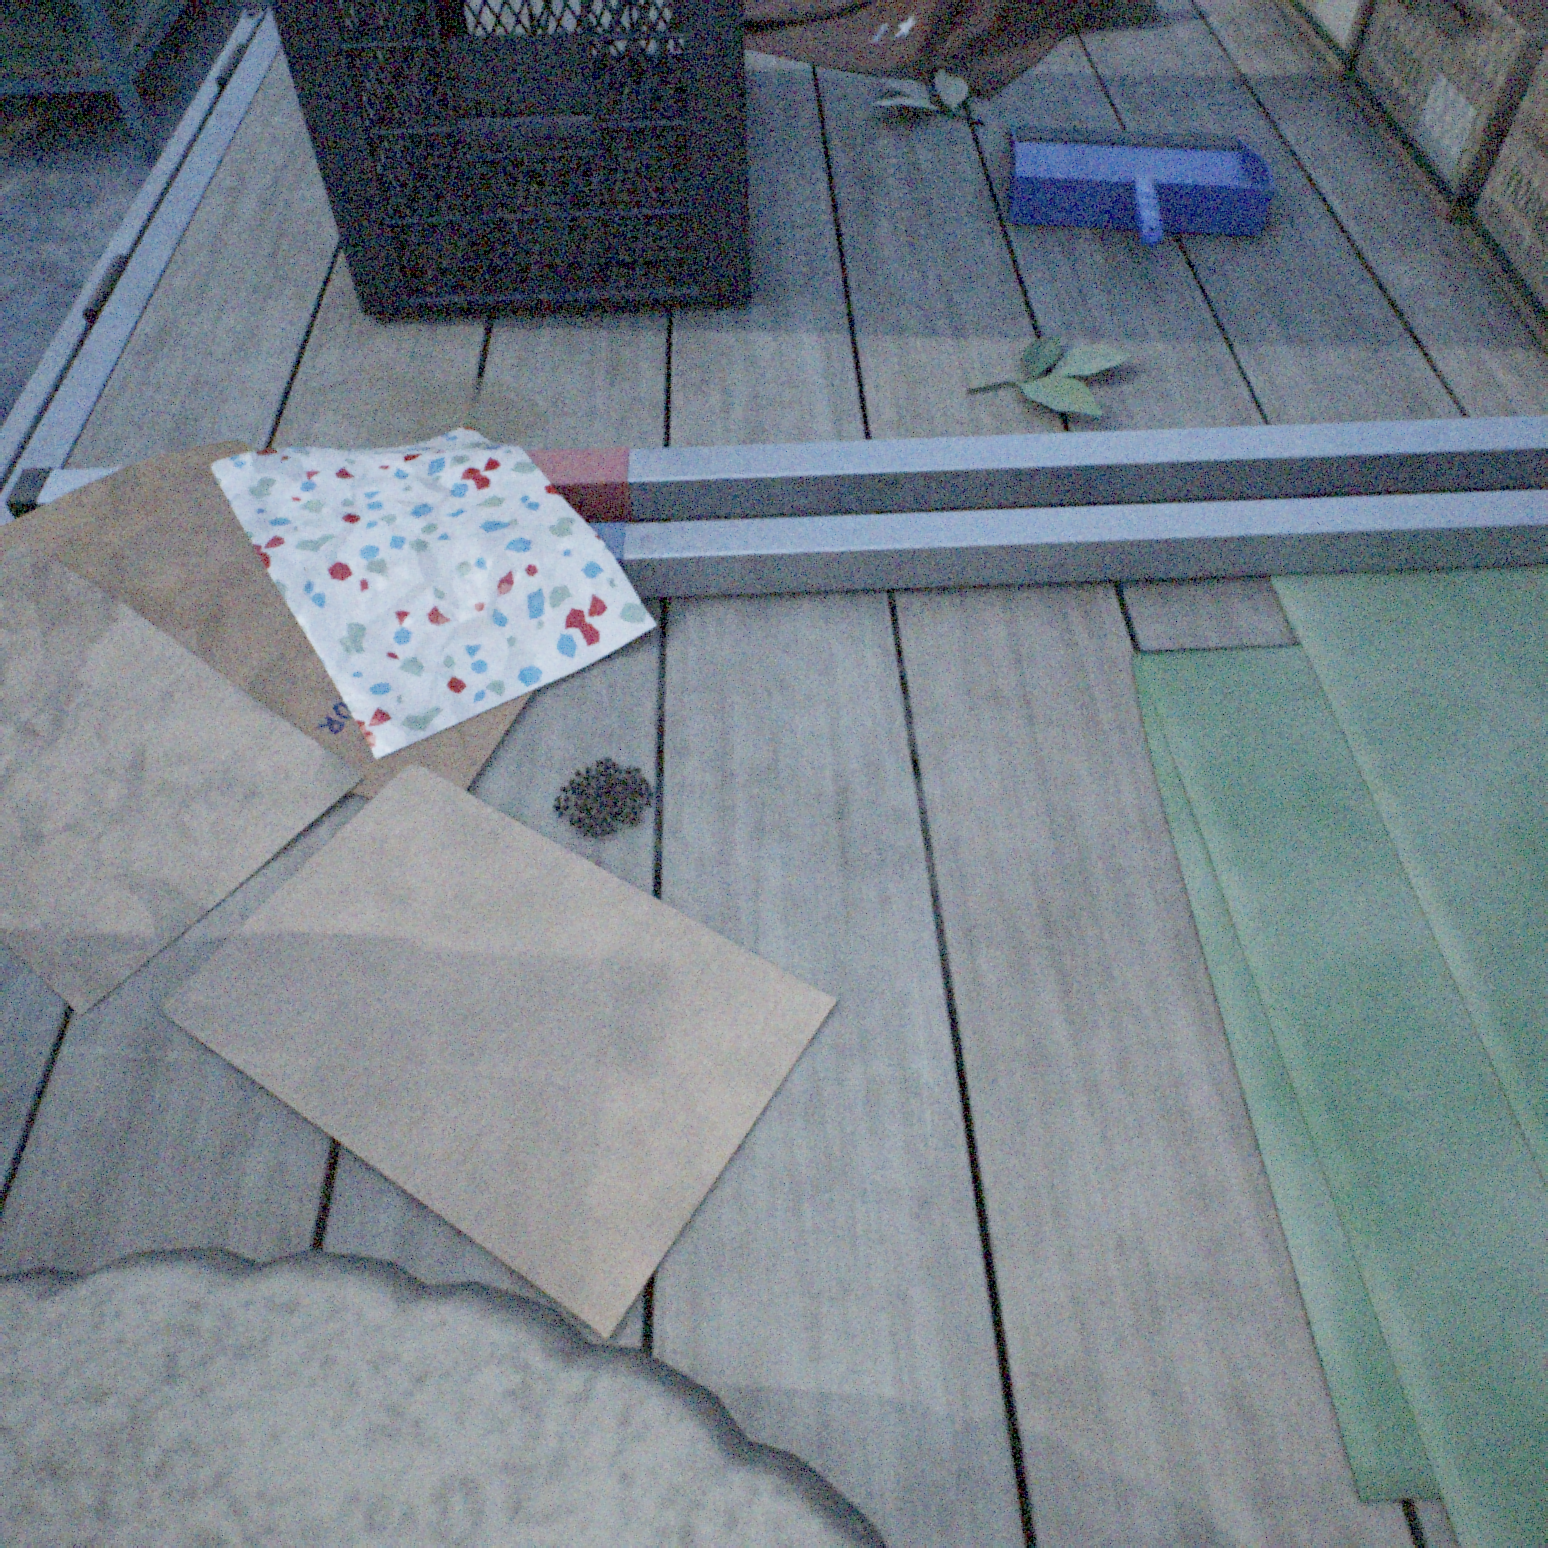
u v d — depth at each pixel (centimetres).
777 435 101.7
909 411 103.6
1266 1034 67.0
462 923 72.2
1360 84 137.1
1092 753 80.0
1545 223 107.0
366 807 77.6
